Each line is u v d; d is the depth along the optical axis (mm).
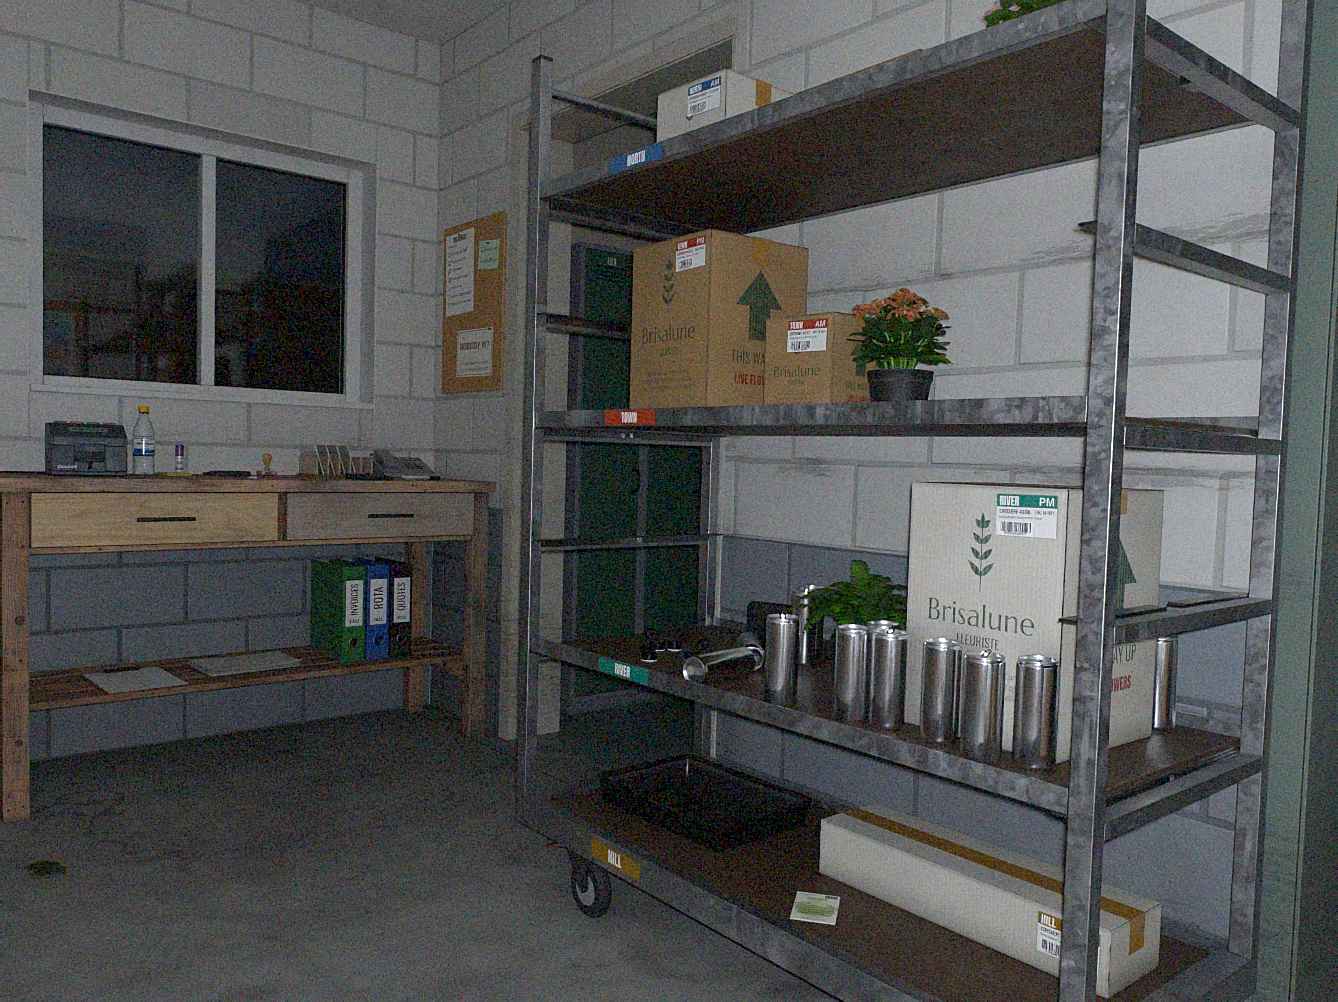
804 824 2205
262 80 3479
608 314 3908
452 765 3245
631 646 2293
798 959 1651
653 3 2905
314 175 3734
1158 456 1820
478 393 3693
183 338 6798
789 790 2244
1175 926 1736
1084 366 1927
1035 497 1494
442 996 1870
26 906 2182
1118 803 1362
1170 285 1802
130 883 2310
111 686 2937
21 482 2606
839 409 1582
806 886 1884
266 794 2925
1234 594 1612
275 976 1923
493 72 3591
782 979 1967
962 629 1597
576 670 3906
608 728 3739
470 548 3495
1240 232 1713
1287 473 1652
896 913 1782
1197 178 1765
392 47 3766
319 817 2756
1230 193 1724
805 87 2463
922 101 1576
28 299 3081
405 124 3816
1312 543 1625
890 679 1622
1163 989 1523
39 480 2631
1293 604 1647
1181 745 1596
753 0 2595
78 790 2914
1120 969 1532
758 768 2607
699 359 2119
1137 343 1847
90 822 2672
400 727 3671
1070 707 1490
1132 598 1582
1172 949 1677
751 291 2160
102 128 3290
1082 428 1544
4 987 1858
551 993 1891
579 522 3876
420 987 1899
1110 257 1242
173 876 2354
